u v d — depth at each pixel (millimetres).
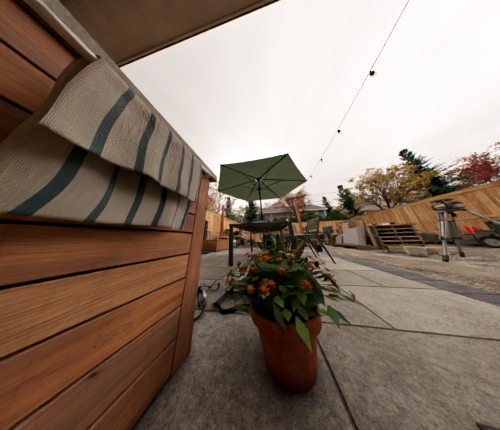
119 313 196
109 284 189
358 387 245
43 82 152
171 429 198
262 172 2330
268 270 322
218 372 280
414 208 4155
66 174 130
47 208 117
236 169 2088
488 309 479
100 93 148
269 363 272
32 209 110
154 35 1146
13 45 136
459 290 643
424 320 429
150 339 237
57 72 164
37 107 146
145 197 222
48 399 131
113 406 177
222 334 392
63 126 116
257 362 300
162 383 249
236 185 2806
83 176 142
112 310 192
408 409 212
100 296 178
